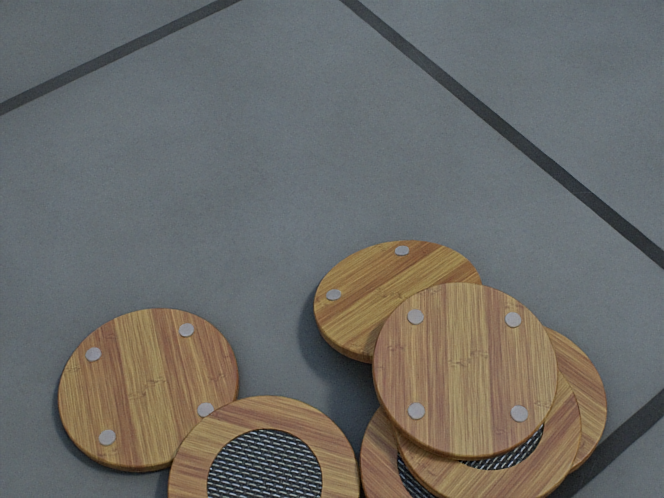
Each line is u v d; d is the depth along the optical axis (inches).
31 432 20.18
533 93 26.76
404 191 24.46
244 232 23.55
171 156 25.02
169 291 22.43
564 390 19.67
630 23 28.68
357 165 24.97
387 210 24.07
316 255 23.17
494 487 18.42
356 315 20.98
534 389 19.26
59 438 20.11
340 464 19.38
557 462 18.72
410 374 19.29
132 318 21.45
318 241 23.43
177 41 27.75
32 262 22.85
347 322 20.85
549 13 28.88
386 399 19.00
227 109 26.11
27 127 25.54
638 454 20.18
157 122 25.75
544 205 24.28
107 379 20.50
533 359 19.59
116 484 19.52
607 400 20.94
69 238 23.31
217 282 22.62
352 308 21.18
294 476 19.19
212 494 18.83
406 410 18.90
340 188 24.48
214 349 21.01
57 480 19.55
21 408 20.51
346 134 25.64
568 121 26.12
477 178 24.79
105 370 20.63
